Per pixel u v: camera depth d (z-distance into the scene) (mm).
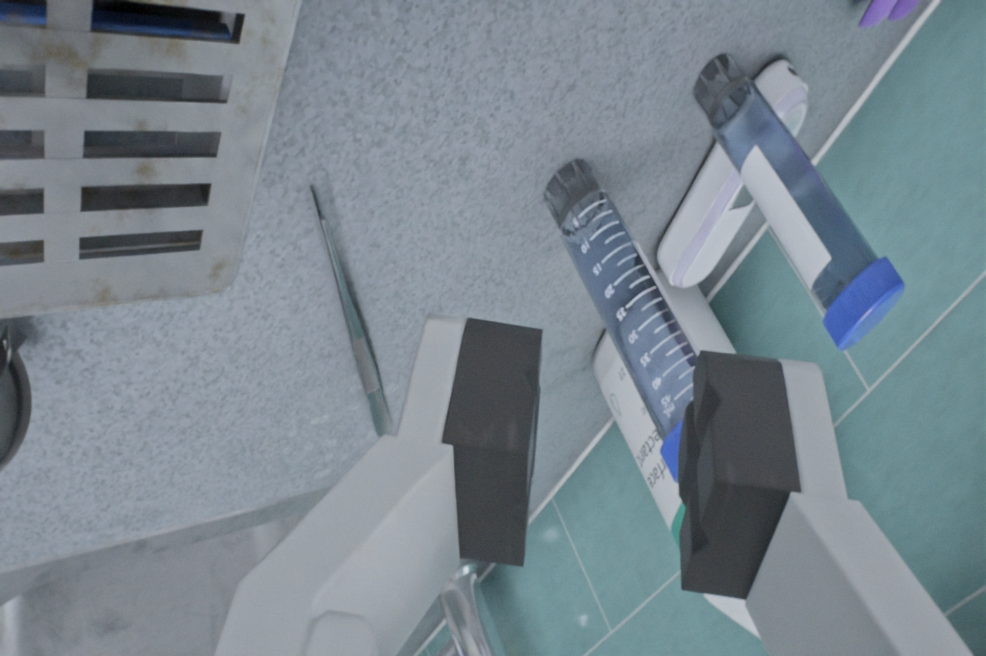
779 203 282
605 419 594
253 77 150
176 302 233
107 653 646
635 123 309
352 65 207
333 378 321
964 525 388
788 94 325
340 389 331
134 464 282
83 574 667
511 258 333
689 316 415
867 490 434
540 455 566
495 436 71
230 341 263
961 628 390
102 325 221
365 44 204
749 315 496
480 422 72
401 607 73
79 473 266
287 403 315
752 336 495
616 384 449
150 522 320
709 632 534
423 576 75
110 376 239
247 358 276
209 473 319
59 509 274
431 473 68
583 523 633
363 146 232
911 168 403
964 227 381
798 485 67
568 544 649
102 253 176
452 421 72
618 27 259
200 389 273
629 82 286
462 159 264
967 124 376
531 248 336
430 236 287
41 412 231
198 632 709
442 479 71
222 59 143
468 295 335
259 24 142
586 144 301
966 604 388
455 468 73
